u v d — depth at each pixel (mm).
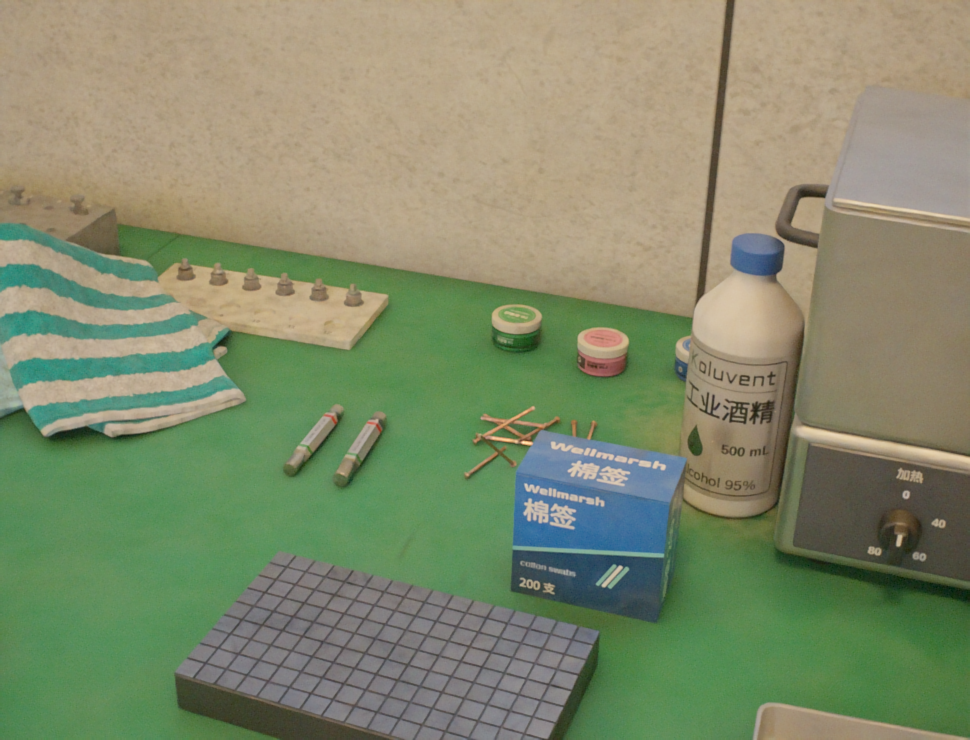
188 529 894
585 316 1181
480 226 1216
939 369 776
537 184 1181
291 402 1041
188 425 1007
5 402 1004
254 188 1271
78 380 1007
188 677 734
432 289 1220
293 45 1195
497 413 1035
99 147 1305
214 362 1059
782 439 901
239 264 1256
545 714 716
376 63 1178
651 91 1113
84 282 1077
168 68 1243
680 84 1103
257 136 1246
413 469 964
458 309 1186
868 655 801
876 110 899
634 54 1104
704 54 1086
